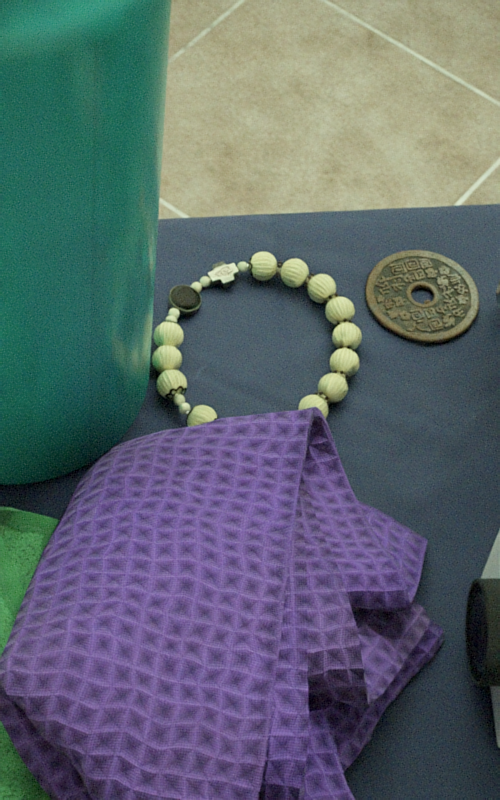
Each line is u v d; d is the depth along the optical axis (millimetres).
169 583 481
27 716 461
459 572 555
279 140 1709
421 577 553
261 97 1739
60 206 454
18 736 460
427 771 517
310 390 590
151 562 486
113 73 428
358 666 484
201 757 452
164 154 1687
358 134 1722
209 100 1731
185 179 1671
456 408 591
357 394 590
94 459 564
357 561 514
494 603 506
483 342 607
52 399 524
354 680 485
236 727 458
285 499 519
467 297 614
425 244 628
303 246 622
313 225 628
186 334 599
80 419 540
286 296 611
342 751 501
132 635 466
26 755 461
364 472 573
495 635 503
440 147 1721
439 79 1773
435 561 557
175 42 1771
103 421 551
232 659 470
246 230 624
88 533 500
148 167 476
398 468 575
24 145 431
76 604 474
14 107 420
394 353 601
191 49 1768
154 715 454
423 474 574
